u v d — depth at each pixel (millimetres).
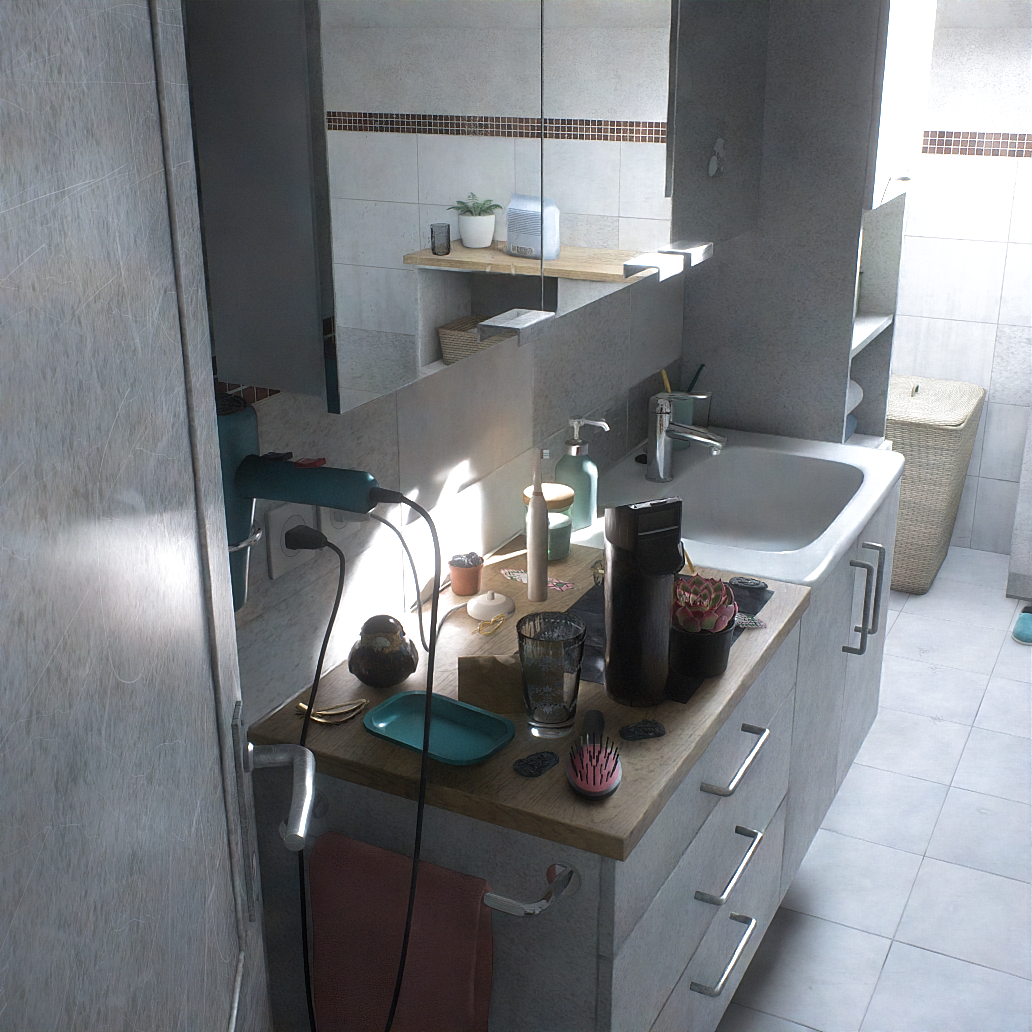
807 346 2573
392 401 1724
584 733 1536
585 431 2315
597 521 2178
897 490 2512
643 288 2455
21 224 526
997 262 4027
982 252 4038
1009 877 2695
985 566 4206
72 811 569
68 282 600
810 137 2446
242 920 1097
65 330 591
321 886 1440
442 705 1576
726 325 2635
